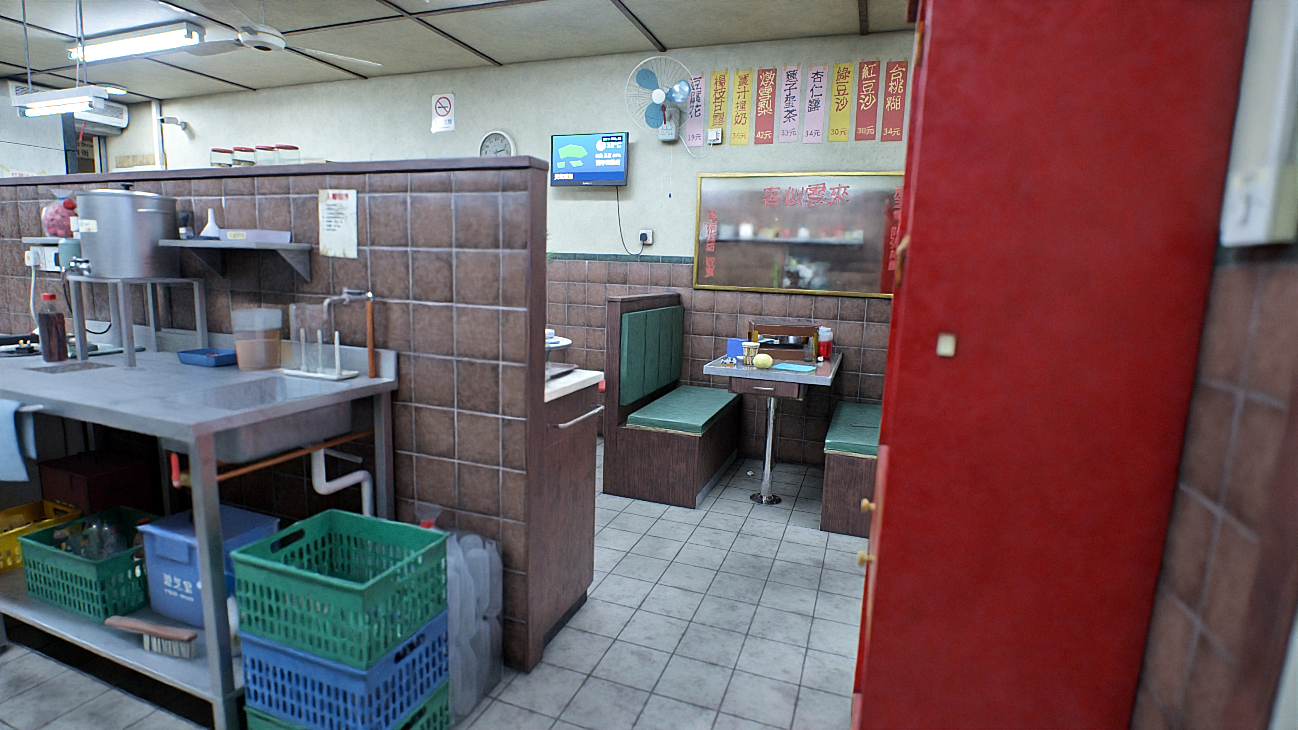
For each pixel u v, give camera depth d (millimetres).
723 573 2496
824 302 3760
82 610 1680
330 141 4902
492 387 1744
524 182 1625
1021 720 987
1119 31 826
